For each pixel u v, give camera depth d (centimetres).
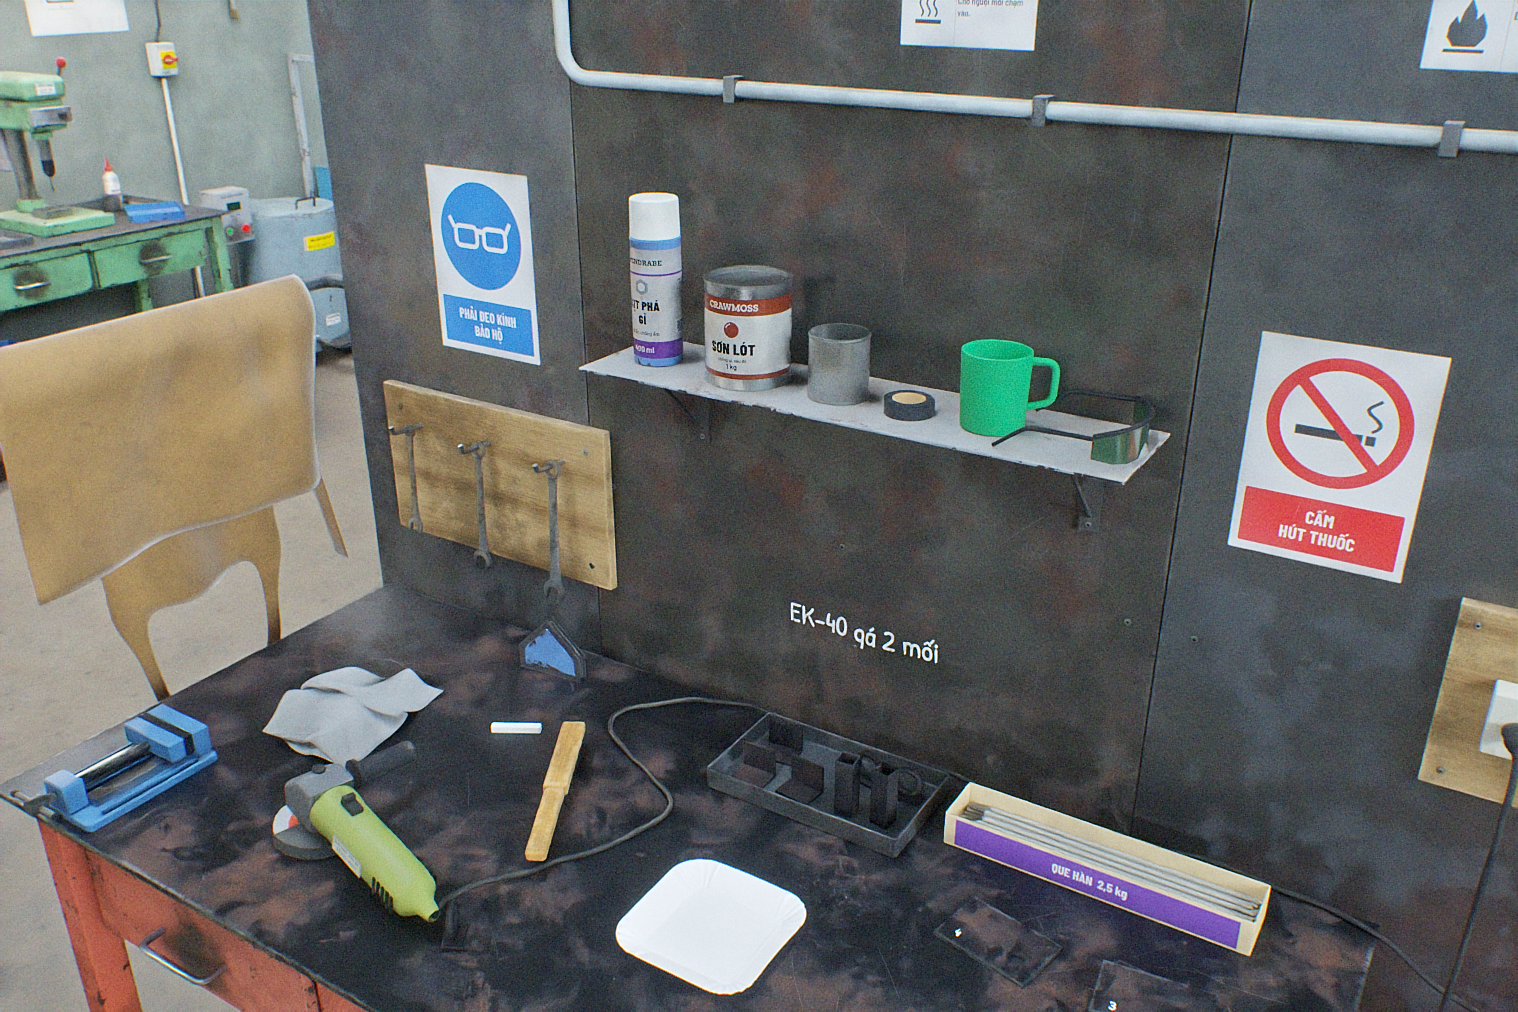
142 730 172.8
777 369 158.0
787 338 158.2
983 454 139.3
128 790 167.2
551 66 173.5
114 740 179.7
